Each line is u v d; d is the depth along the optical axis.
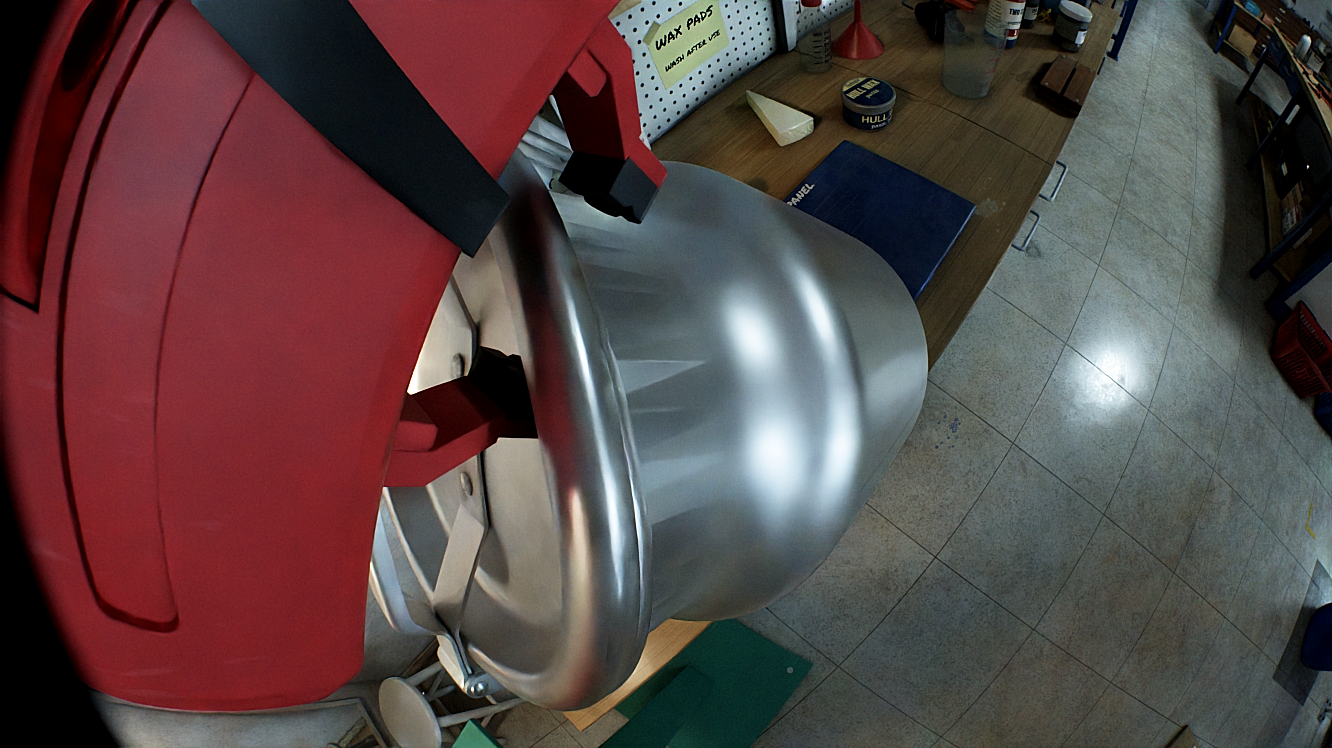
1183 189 1.509
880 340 0.177
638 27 0.586
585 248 0.102
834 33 0.856
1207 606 0.739
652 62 0.651
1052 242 1.514
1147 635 0.791
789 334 0.135
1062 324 1.361
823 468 0.134
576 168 0.092
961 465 1.230
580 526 0.065
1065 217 1.555
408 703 0.682
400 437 0.057
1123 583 0.914
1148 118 1.759
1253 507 0.824
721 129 0.744
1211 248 1.341
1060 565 1.011
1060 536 1.053
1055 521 1.080
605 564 0.065
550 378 0.067
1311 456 0.762
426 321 0.051
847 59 0.798
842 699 0.961
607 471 0.067
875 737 0.878
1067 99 0.637
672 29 0.632
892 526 1.188
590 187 0.089
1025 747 0.735
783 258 0.143
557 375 0.067
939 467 1.241
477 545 0.123
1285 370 0.960
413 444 0.060
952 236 0.549
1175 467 1.026
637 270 0.112
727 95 0.791
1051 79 0.665
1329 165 0.887
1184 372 1.160
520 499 0.114
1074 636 0.885
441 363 0.142
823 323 0.139
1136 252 1.420
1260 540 0.748
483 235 0.055
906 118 0.692
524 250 0.072
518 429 0.085
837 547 1.189
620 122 0.080
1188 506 0.946
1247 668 0.500
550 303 0.069
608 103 0.077
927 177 0.625
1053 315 1.383
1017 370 1.326
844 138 0.687
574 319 0.070
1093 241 1.482
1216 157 1.561
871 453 0.154
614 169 0.088
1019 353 1.350
